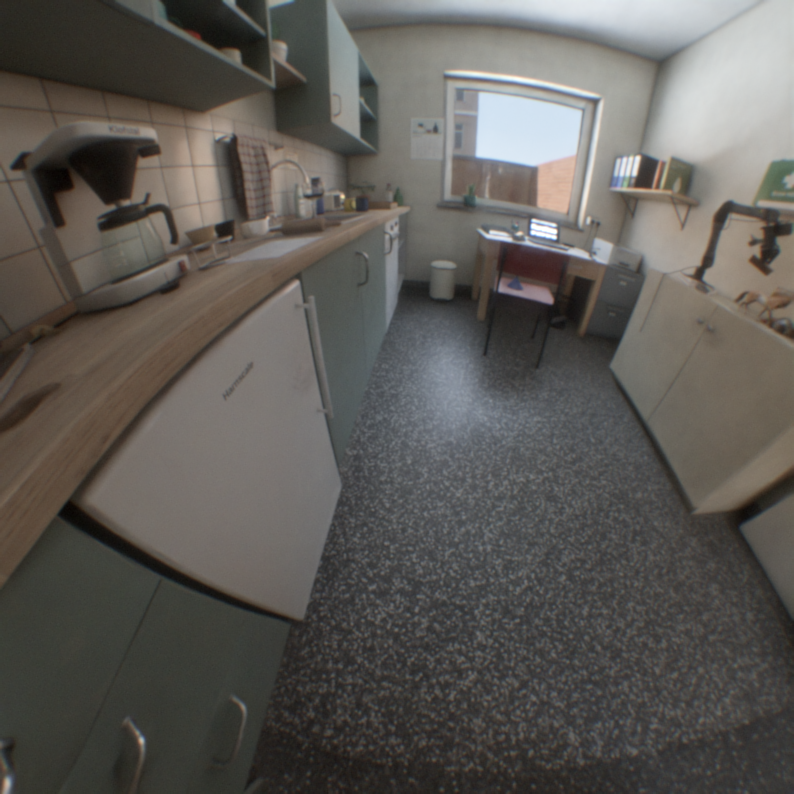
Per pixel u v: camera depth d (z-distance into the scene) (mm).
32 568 91
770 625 372
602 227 1982
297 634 663
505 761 351
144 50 217
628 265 1768
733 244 811
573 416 1403
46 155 156
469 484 1115
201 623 270
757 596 464
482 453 1237
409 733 438
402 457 1232
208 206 789
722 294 955
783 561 450
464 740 411
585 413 1419
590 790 248
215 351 329
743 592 499
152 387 206
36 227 270
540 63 1142
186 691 206
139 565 208
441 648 637
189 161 617
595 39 865
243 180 851
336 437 944
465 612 723
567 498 1020
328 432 859
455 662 598
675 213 1209
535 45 1048
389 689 542
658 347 1141
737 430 615
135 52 212
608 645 543
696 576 619
